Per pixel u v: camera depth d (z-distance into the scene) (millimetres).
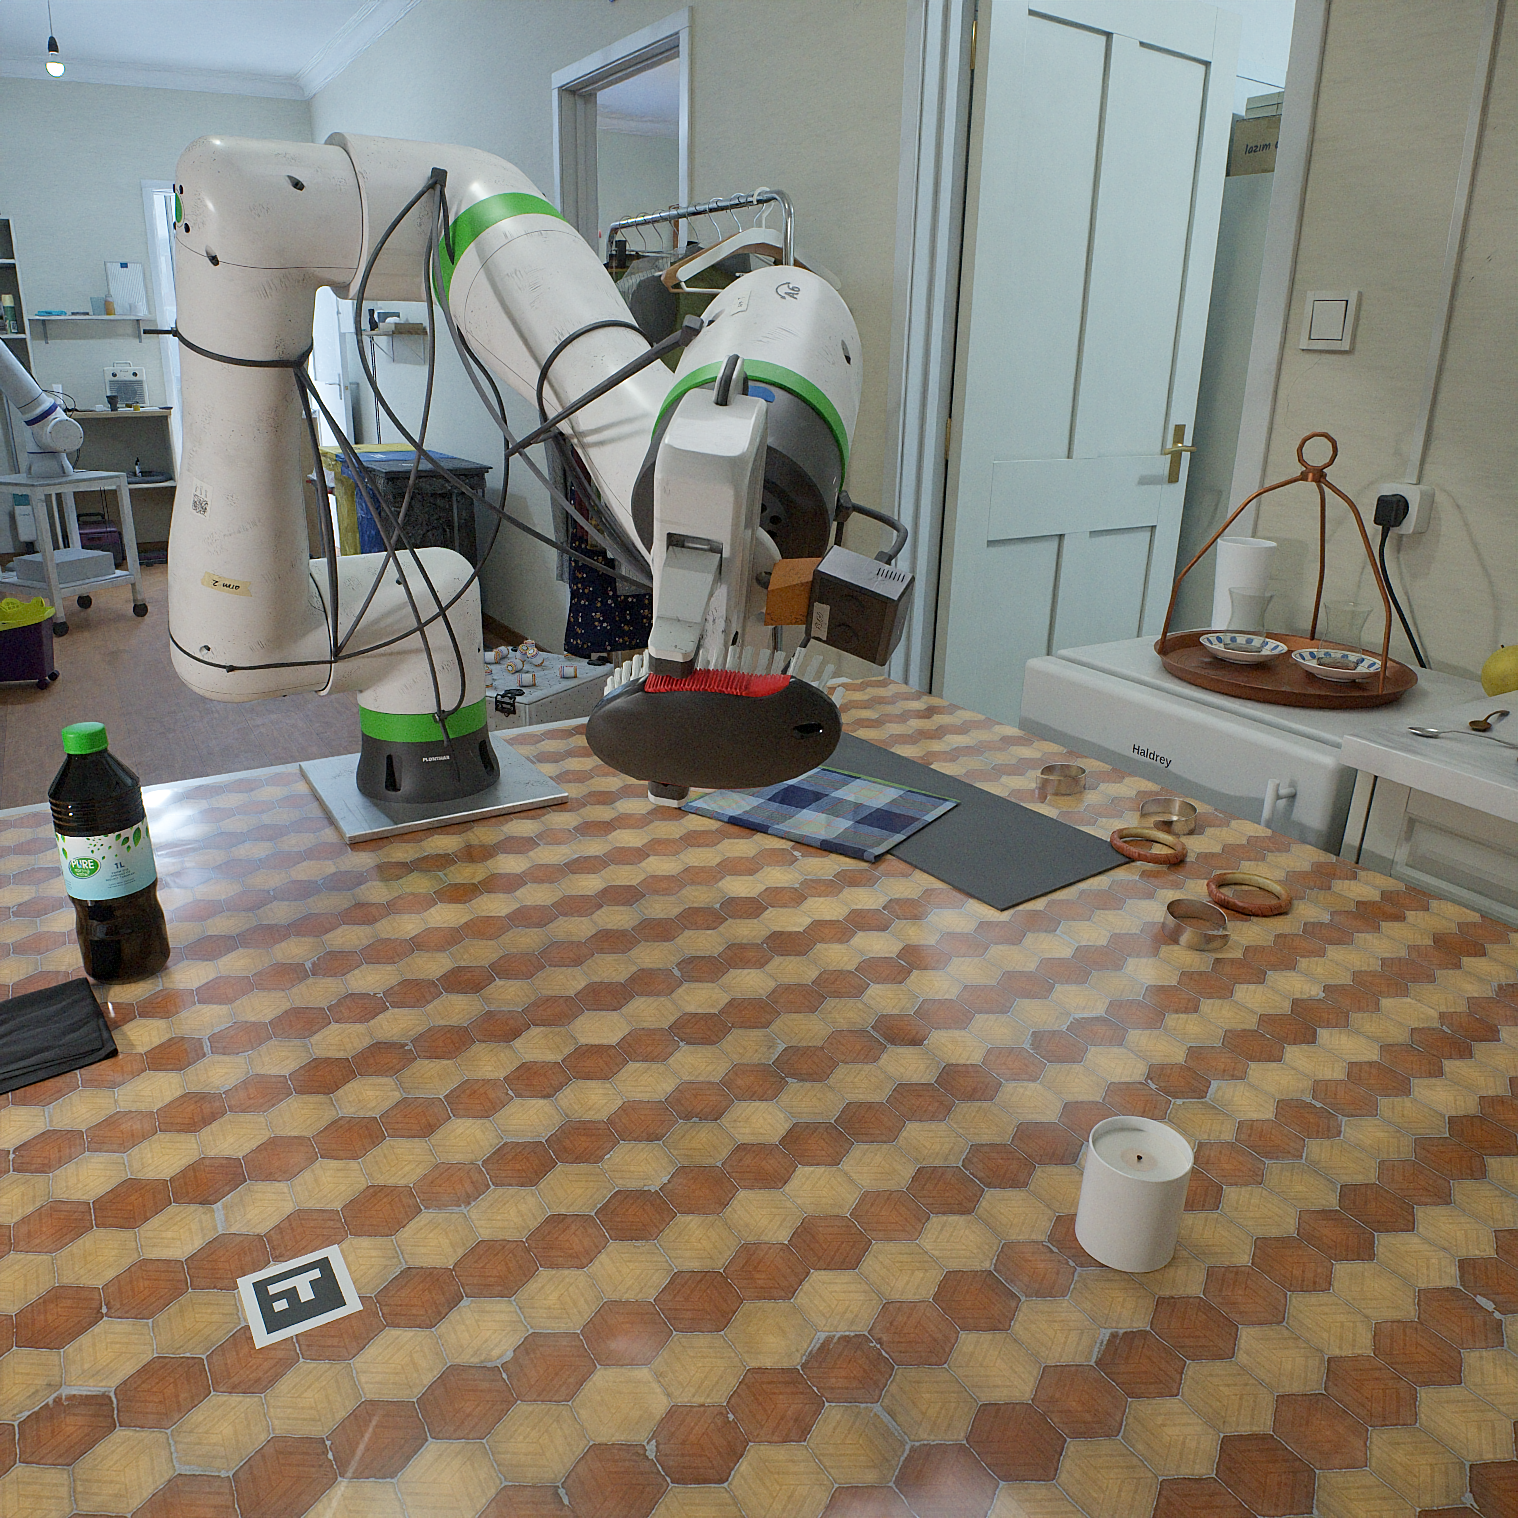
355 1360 546
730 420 447
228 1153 686
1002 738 1472
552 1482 488
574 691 3845
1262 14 2890
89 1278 587
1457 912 1025
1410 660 1645
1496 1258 619
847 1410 527
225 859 1081
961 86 2343
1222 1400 533
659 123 7843
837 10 2488
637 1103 746
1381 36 1515
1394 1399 531
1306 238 1668
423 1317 573
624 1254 619
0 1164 667
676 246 8119
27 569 5152
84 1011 817
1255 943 966
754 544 519
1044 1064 796
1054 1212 656
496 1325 570
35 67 5973
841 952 941
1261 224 2865
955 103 2335
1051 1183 680
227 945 926
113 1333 554
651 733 461
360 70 5724
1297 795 1267
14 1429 498
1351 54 1556
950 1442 512
